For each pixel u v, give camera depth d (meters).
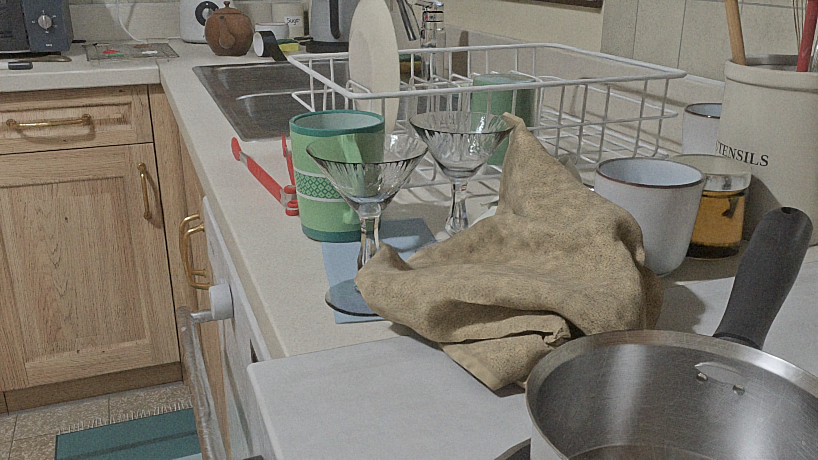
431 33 1.509
